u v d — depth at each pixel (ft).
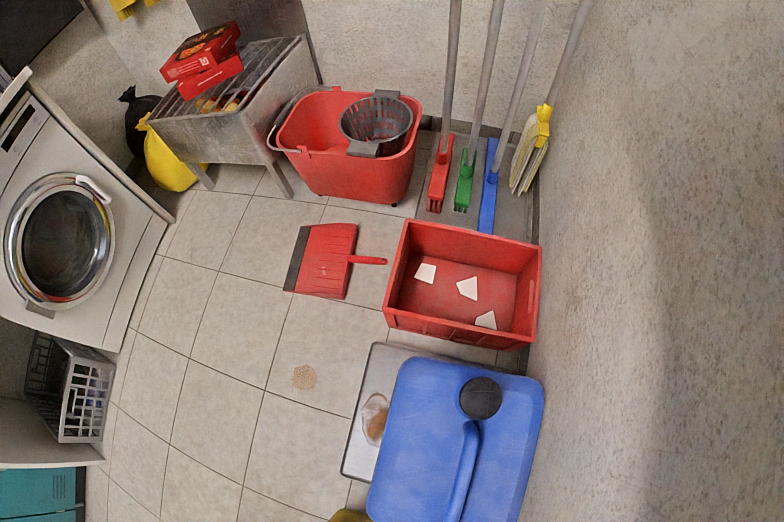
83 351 2.565
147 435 2.626
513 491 1.238
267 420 2.718
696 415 0.631
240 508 2.380
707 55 0.586
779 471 0.241
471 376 1.454
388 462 1.340
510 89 2.920
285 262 3.297
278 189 3.660
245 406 2.768
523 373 2.590
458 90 3.142
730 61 0.474
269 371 2.894
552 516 1.279
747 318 0.509
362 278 3.189
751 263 0.513
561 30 2.048
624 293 1.282
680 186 0.894
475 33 2.392
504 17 2.132
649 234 1.120
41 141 1.378
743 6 0.294
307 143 3.177
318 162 2.686
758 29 0.281
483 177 3.319
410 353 2.789
